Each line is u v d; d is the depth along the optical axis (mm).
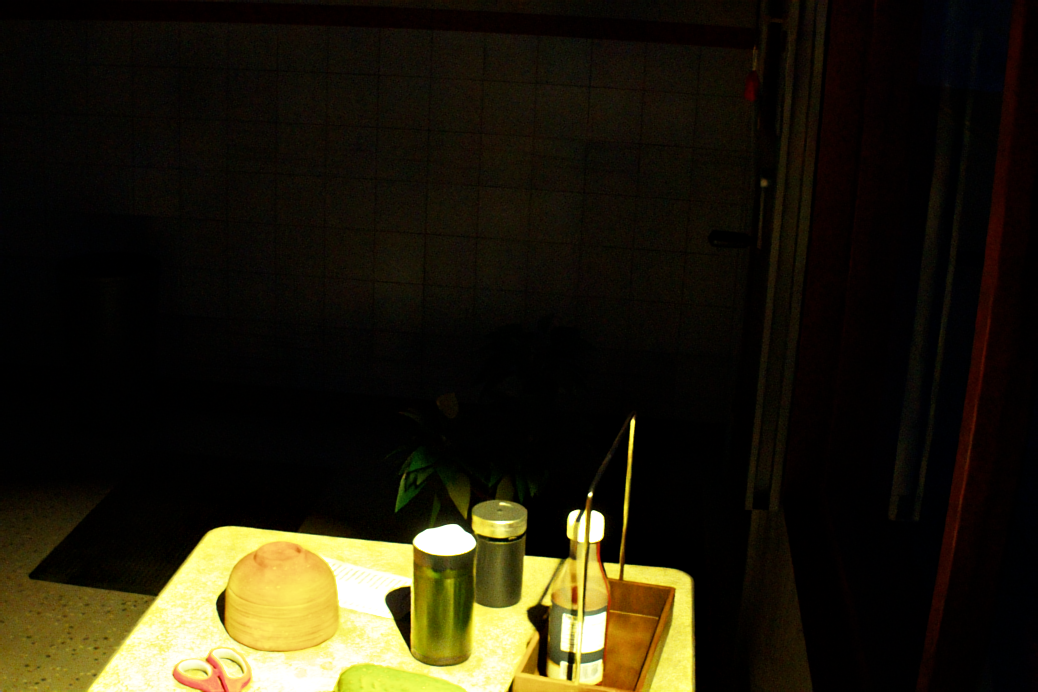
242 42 3890
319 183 3983
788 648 2052
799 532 2227
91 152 4033
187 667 1350
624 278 3964
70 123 4014
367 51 3859
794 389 2300
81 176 4057
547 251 3967
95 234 4105
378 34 3842
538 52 3808
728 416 3863
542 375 2630
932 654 1346
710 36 3743
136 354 3909
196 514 3473
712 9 3721
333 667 1381
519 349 2542
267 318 4119
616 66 3796
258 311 4116
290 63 3892
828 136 2167
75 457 3797
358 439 4065
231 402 4210
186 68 3929
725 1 3711
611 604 1518
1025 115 1186
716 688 2784
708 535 3523
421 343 4087
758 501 2393
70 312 3840
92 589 3045
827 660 1819
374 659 1403
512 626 1488
